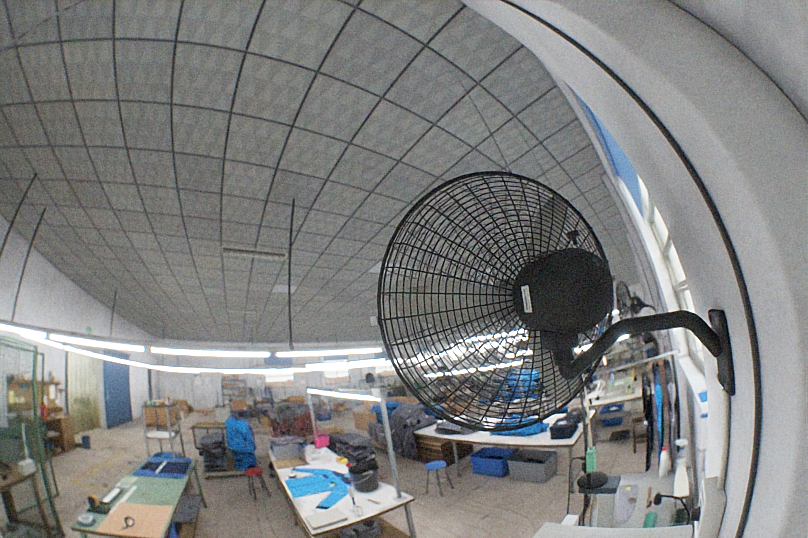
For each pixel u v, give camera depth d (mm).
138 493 849
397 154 2502
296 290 5941
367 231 3941
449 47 1385
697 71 74
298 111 1749
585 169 2907
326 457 2989
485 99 1895
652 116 182
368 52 1369
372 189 3000
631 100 225
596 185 3289
